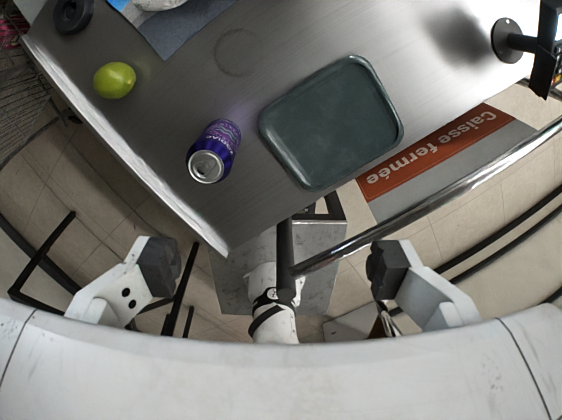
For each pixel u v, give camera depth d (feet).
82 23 0.896
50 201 4.794
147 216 5.076
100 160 4.329
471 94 1.199
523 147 1.038
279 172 1.497
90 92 1.167
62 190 4.649
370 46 1.102
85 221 5.130
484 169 1.135
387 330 3.249
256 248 2.459
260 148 1.414
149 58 1.106
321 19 1.035
